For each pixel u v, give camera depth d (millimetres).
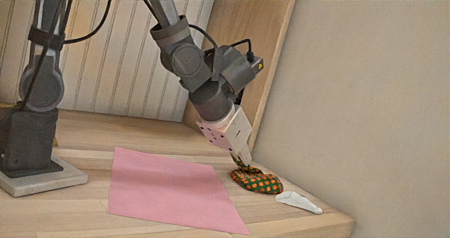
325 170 845
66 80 958
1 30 823
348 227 759
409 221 691
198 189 706
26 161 527
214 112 649
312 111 886
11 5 821
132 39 1035
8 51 848
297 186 892
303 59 917
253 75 654
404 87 723
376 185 751
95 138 821
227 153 1006
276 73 978
